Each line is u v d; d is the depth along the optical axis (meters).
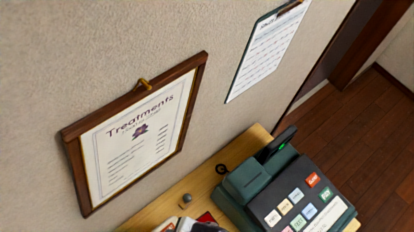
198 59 0.713
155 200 1.283
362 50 2.474
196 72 0.747
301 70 1.435
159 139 0.878
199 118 1.009
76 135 0.598
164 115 0.798
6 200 0.625
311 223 1.216
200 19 0.642
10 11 0.375
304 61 1.366
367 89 2.845
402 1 2.132
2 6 0.365
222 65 0.856
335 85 2.784
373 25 2.331
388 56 2.838
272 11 0.825
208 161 1.398
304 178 1.283
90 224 1.009
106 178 0.824
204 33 0.688
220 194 1.246
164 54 0.642
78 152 0.643
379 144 2.590
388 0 2.187
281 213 1.202
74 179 0.714
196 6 0.604
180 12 0.585
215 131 1.209
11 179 0.591
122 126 0.698
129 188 0.966
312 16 1.056
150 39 0.581
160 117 0.791
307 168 1.303
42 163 0.621
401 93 2.891
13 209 0.663
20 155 0.562
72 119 0.589
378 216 2.296
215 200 1.300
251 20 0.790
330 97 2.732
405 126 2.721
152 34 0.575
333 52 2.989
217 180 1.365
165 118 0.813
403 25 2.597
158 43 0.605
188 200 1.241
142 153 0.867
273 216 1.184
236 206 1.220
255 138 1.491
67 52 0.474
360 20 3.267
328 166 2.418
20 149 0.551
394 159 2.546
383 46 2.660
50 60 0.463
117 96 0.634
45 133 0.566
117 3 0.473
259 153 1.341
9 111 0.477
